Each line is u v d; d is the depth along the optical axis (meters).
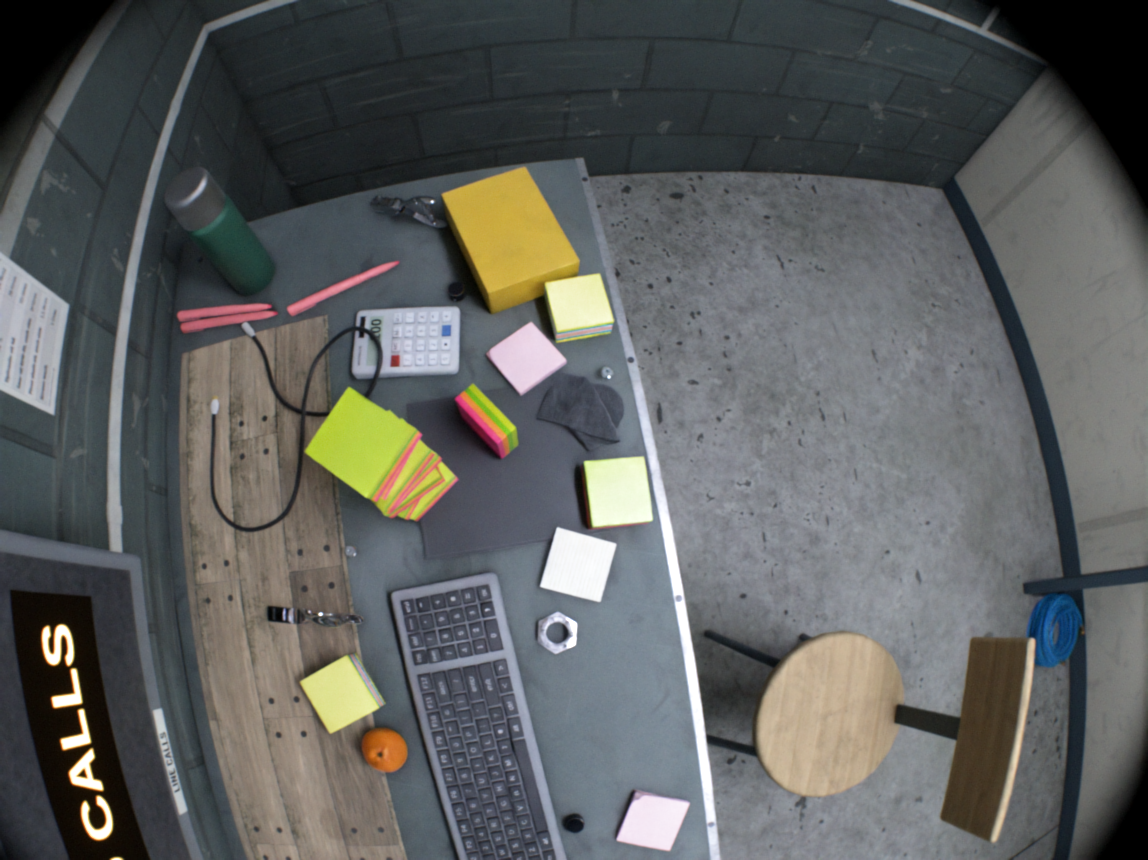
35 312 0.466
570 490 0.782
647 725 0.736
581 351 0.821
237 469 0.781
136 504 0.686
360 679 0.699
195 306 0.827
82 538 0.549
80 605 0.419
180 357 0.811
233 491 0.775
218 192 0.619
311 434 0.791
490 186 0.796
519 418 0.797
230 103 1.003
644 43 1.150
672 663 0.751
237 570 0.756
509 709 0.717
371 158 1.443
